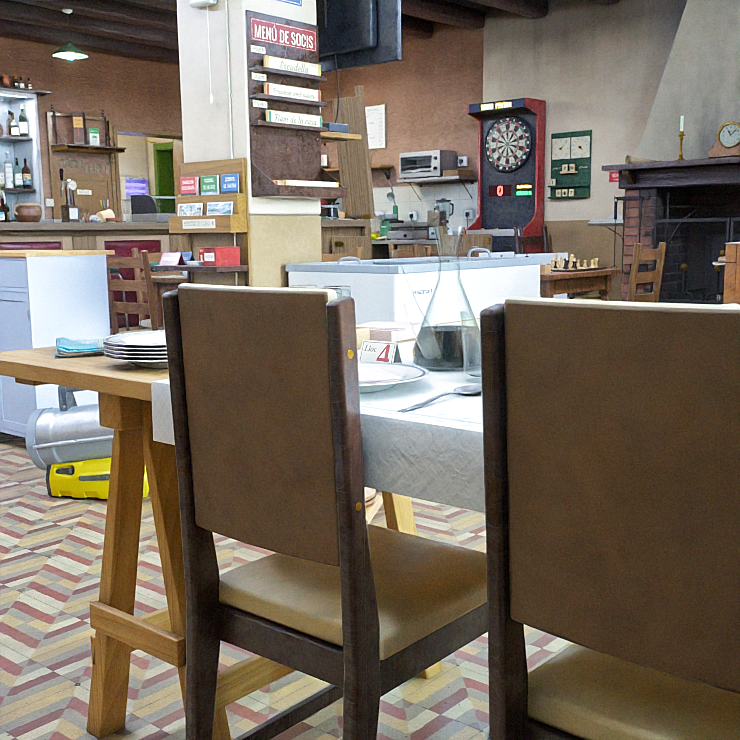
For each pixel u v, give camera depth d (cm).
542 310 94.4
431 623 132.3
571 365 92.9
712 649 88.1
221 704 167.0
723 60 670.8
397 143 931.2
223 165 368.3
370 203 755.8
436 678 209.1
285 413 122.6
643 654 92.6
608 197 791.5
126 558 178.6
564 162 813.1
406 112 919.5
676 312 84.8
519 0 773.8
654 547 90.4
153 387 149.1
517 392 98.5
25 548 300.5
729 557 85.9
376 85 940.0
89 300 435.2
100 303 439.7
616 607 94.1
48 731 189.9
